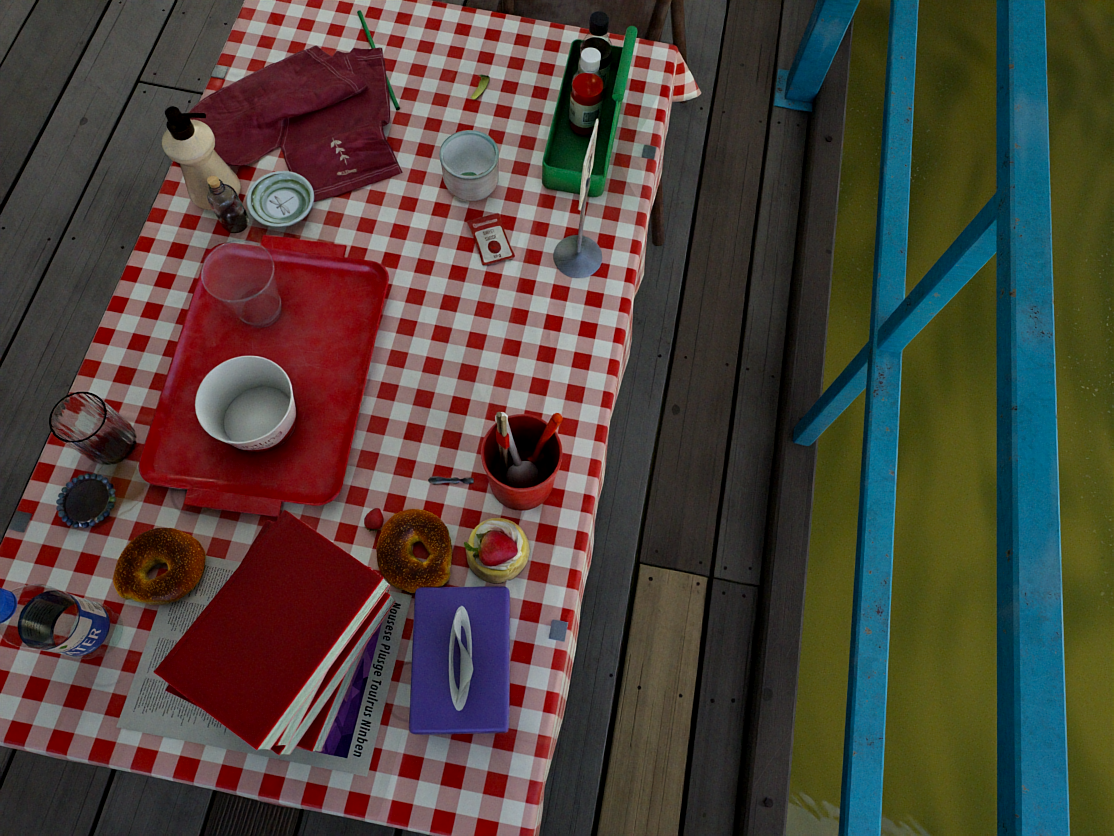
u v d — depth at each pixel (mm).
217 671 837
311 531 892
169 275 1199
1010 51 1123
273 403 1127
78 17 2308
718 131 2264
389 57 1363
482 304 1205
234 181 1225
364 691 1006
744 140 2257
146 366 1147
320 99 1296
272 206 1240
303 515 1082
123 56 2266
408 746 987
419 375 1161
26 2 2320
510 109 1335
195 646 844
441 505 1095
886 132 1615
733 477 1906
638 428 1941
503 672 950
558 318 1202
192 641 846
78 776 1625
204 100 1312
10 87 2211
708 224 2153
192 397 1129
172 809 1612
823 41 2108
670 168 2214
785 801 1618
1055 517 883
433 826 957
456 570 1065
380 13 1396
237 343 1161
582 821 1637
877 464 1361
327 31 1377
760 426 1955
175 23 2315
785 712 1678
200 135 1131
